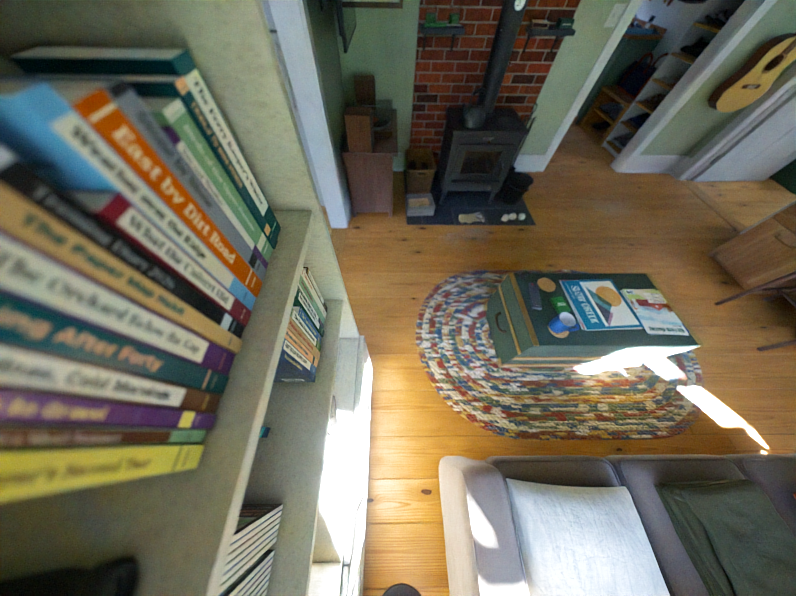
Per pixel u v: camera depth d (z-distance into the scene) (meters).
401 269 1.943
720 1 2.067
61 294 0.127
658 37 2.678
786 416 1.380
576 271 1.946
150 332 0.174
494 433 1.316
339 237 2.132
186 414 0.201
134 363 0.161
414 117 2.281
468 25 1.769
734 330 1.677
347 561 0.624
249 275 0.295
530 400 1.407
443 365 1.514
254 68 0.252
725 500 0.771
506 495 0.725
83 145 0.136
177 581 0.177
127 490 0.205
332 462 0.730
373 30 1.804
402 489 1.181
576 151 3.022
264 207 0.334
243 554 0.318
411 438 1.300
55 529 0.191
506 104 2.195
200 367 0.218
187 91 0.203
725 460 0.923
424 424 1.337
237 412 0.239
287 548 0.408
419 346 1.581
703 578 0.728
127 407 0.156
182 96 0.198
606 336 1.170
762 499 0.773
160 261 0.182
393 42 1.860
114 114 0.150
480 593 0.617
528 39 1.830
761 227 1.750
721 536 0.723
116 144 0.151
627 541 0.689
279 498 0.443
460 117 1.932
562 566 0.658
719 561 0.711
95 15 0.220
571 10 1.709
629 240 2.157
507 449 1.277
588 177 2.705
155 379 0.180
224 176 0.253
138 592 0.174
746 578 0.679
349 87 2.099
